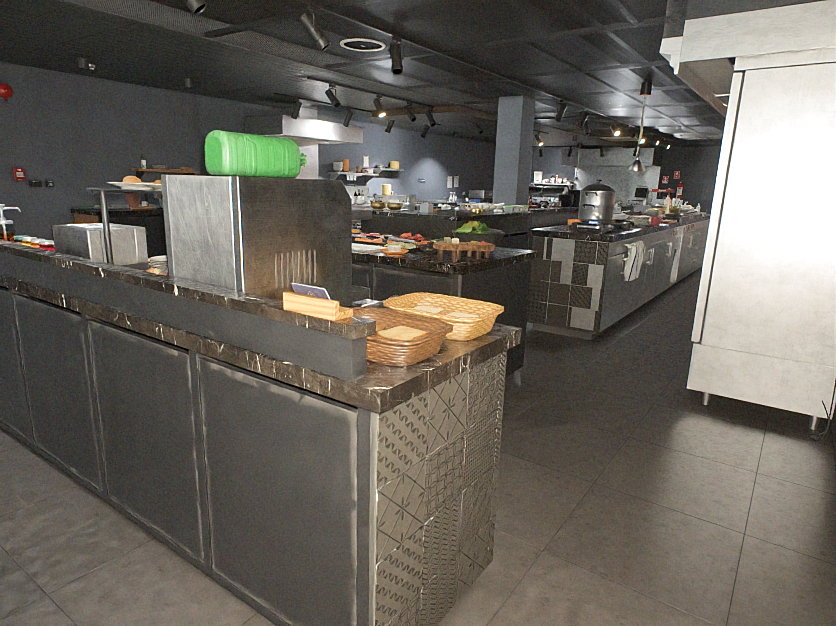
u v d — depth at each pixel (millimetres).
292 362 1299
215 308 1448
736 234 3154
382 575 1309
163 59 5589
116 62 5813
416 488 1375
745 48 2893
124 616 1679
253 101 8404
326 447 1316
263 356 1347
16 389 2547
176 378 1676
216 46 4966
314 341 1240
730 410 3385
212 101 8099
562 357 4342
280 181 1530
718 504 2365
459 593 1694
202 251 1565
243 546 1618
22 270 2188
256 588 1616
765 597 1833
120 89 7033
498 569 1924
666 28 3089
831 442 2991
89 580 1823
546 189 15041
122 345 1847
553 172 17103
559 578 1889
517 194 7447
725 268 3217
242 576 1651
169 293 1561
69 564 1895
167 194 1619
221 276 1532
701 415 3296
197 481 1711
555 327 5031
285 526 1474
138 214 6825
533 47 4697
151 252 7072
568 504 2330
